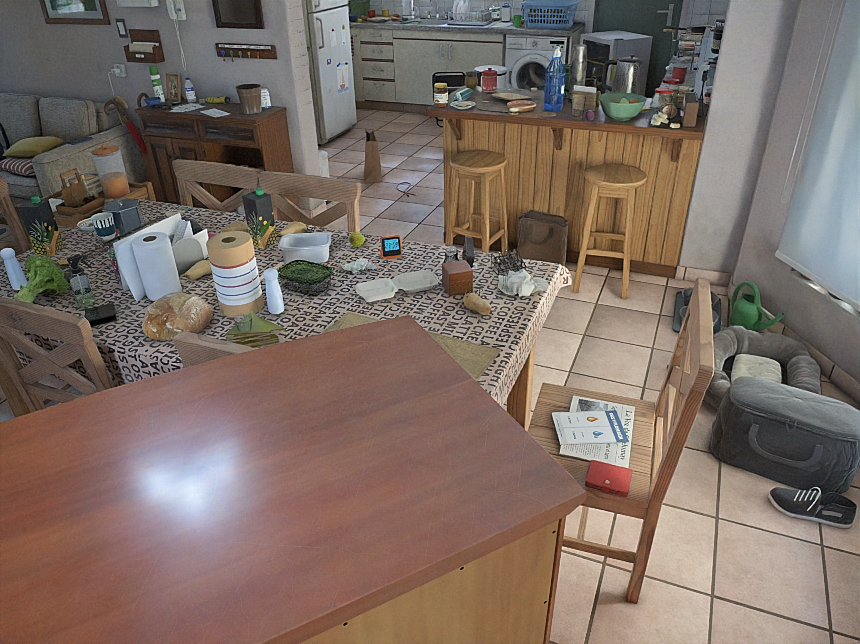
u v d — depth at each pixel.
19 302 1.837
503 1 6.661
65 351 1.871
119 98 4.327
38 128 4.742
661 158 3.477
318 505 0.860
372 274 2.253
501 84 6.099
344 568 0.775
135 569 0.780
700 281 1.849
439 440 0.961
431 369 1.112
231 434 0.983
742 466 2.461
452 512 0.844
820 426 2.245
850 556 2.128
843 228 2.697
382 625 0.789
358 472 0.909
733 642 1.890
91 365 1.838
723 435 2.454
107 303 2.129
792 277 3.068
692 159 3.417
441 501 0.861
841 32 2.565
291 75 4.098
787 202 3.048
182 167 2.919
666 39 6.260
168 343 1.915
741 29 3.038
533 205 3.906
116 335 1.958
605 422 2.044
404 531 0.820
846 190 2.655
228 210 2.929
